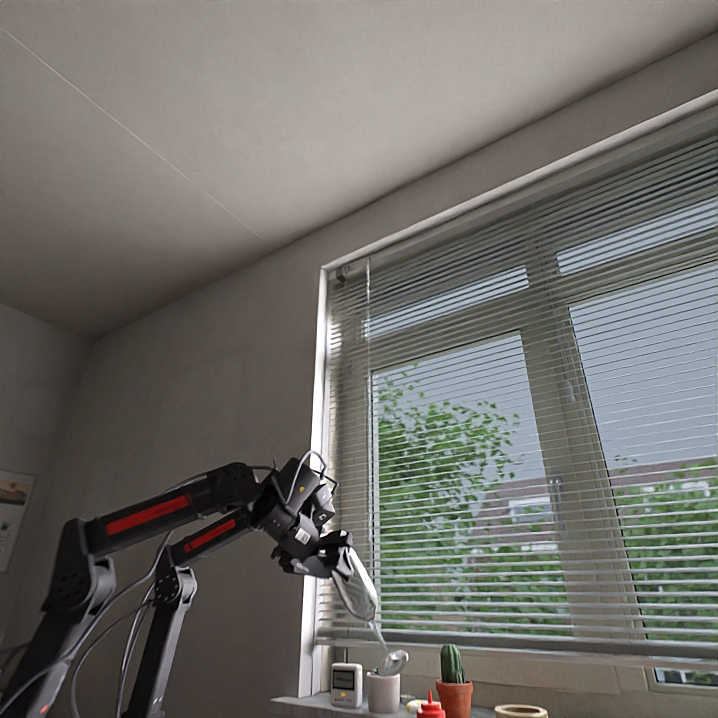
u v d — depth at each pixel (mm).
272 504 726
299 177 1724
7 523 2246
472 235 1575
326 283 1864
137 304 2474
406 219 1685
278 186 1762
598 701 1006
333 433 1643
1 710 579
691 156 1351
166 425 2050
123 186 1769
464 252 1695
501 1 1214
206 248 2076
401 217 1704
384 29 1276
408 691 1230
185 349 2204
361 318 1721
